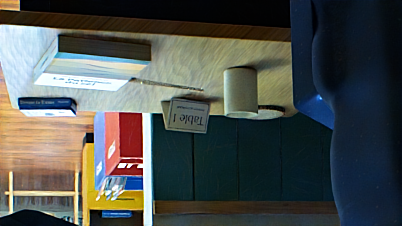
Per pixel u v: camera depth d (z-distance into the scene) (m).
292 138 2.309
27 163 7.996
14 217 0.206
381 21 0.129
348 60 0.132
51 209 13.048
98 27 1.334
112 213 6.466
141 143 3.967
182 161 2.209
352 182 0.122
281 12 1.477
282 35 1.420
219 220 2.243
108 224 6.764
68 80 1.541
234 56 1.505
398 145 0.117
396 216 0.113
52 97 1.804
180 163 2.207
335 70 0.133
